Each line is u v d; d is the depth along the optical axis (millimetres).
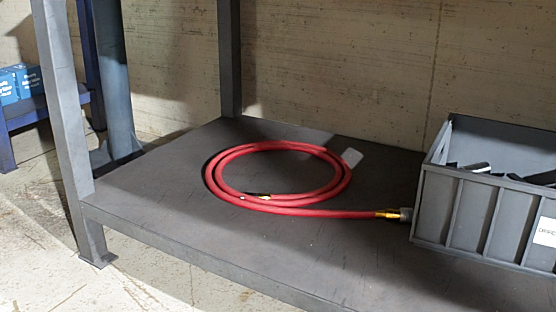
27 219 1219
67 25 845
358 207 947
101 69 1383
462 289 709
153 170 1102
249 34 1381
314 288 722
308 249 817
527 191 676
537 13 957
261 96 1445
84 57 1697
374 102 1256
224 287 987
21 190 1369
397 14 1130
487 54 1051
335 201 970
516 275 734
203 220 904
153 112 1731
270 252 810
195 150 1209
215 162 1116
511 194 698
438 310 668
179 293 967
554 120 1022
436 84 1146
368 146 1232
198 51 1508
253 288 774
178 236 853
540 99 1022
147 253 1094
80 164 953
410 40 1138
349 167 1085
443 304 680
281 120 1440
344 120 1325
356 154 1185
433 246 795
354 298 699
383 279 739
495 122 931
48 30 812
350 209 940
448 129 915
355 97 1280
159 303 937
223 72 1379
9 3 1986
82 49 1686
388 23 1151
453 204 755
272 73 1392
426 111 1187
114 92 1407
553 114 1018
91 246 1029
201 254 812
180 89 1613
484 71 1070
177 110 1660
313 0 1233
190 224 890
